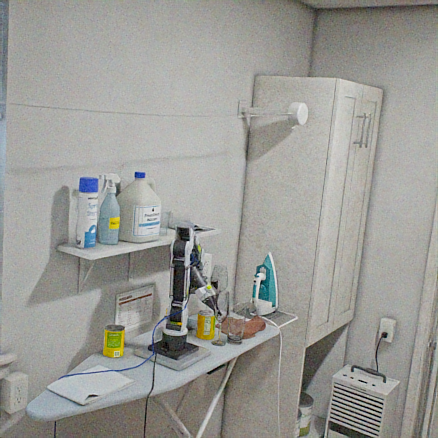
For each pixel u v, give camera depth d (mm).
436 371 3127
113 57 2114
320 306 2937
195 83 2529
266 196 2930
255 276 2742
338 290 3081
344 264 3088
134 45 2190
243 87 2841
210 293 2396
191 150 2587
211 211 2797
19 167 1865
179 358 2147
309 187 2789
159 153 2413
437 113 2986
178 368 2098
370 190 3228
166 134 2429
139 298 2458
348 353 3394
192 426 2987
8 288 1910
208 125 2659
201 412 3036
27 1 1787
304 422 3245
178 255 2151
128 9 2134
